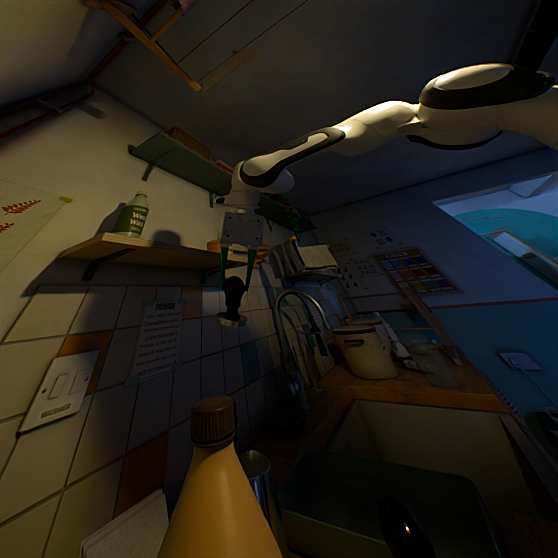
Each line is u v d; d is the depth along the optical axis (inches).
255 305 32.25
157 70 37.68
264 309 33.34
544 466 15.11
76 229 19.81
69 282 16.77
